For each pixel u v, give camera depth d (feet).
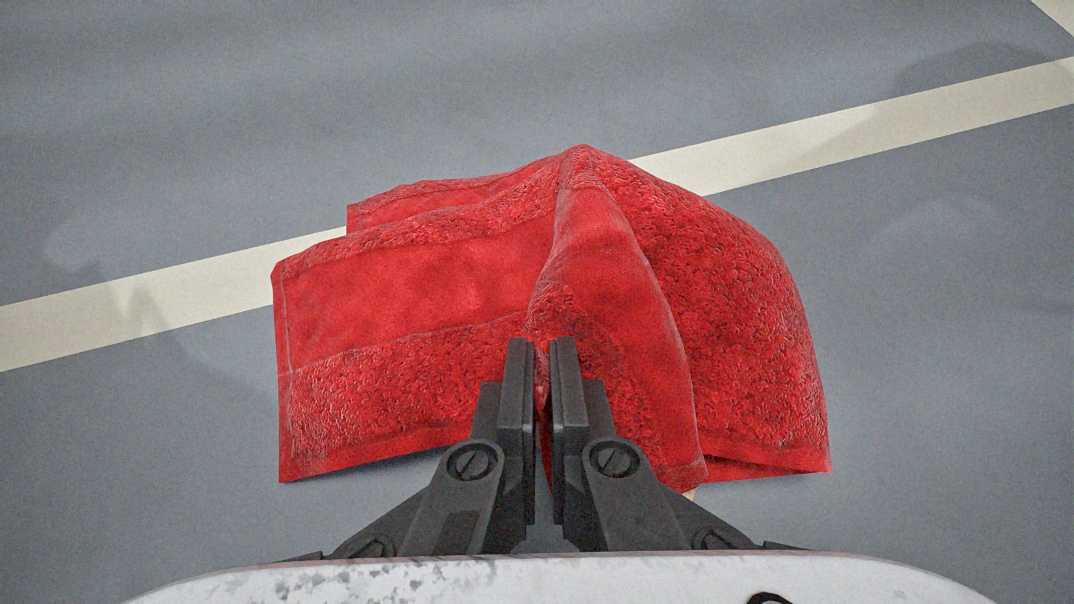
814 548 0.462
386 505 0.475
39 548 0.456
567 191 0.458
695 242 0.459
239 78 0.754
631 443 0.261
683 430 0.381
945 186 0.667
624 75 0.765
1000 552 0.461
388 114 0.721
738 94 0.747
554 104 0.734
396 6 0.841
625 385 0.395
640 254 0.411
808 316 0.574
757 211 0.644
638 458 0.252
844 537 0.466
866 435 0.511
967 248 0.620
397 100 0.735
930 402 0.528
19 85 0.742
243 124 0.709
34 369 0.536
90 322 0.562
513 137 0.702
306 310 0.510
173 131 0.701
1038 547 0.464
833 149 0.696
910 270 0.604
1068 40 0.815
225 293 0.580
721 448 0.425
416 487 0.483
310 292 0.512
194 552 0.455
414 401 0.446
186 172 0.666
